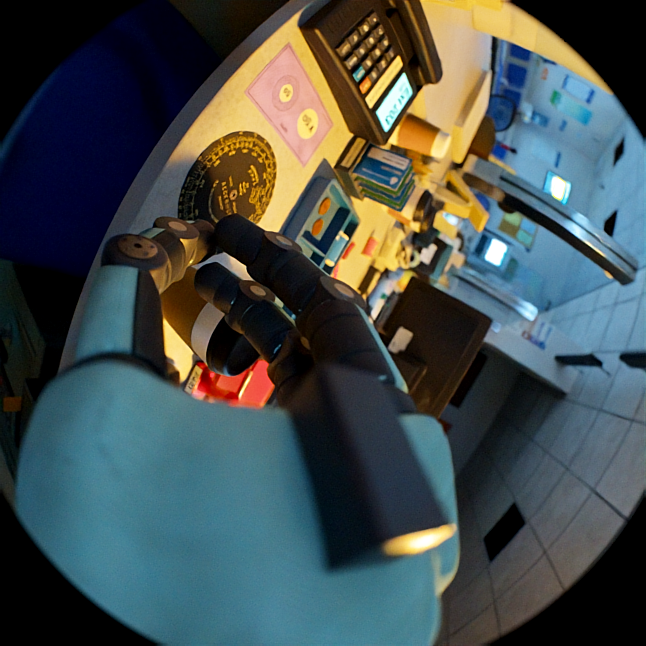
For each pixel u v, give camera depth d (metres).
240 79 0.212
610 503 1.226
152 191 0.212
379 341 0.119
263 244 0.153
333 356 0.110
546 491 2.195
